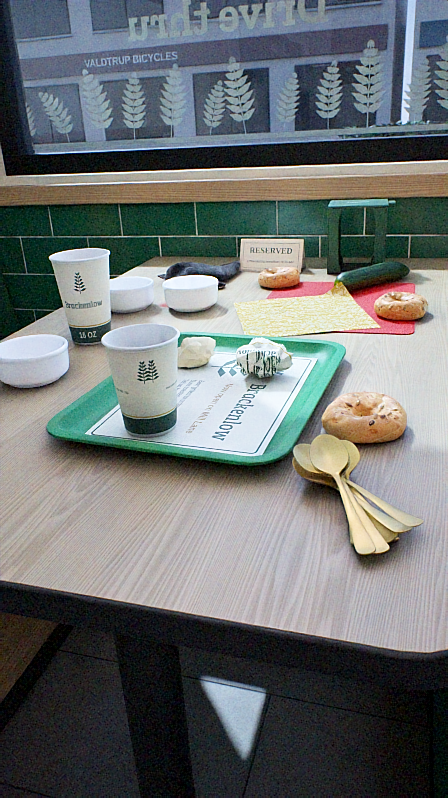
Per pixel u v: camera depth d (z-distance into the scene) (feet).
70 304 3.077
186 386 2.577
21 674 3.963
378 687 4.124
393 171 4.436
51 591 1.500
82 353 3.060
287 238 4.817
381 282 3.885
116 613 1.454
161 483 1.917
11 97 5.234
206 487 1.882
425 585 1.445
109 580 1.520
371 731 3.835
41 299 5.680
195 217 4.958
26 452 2.149
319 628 1.342
